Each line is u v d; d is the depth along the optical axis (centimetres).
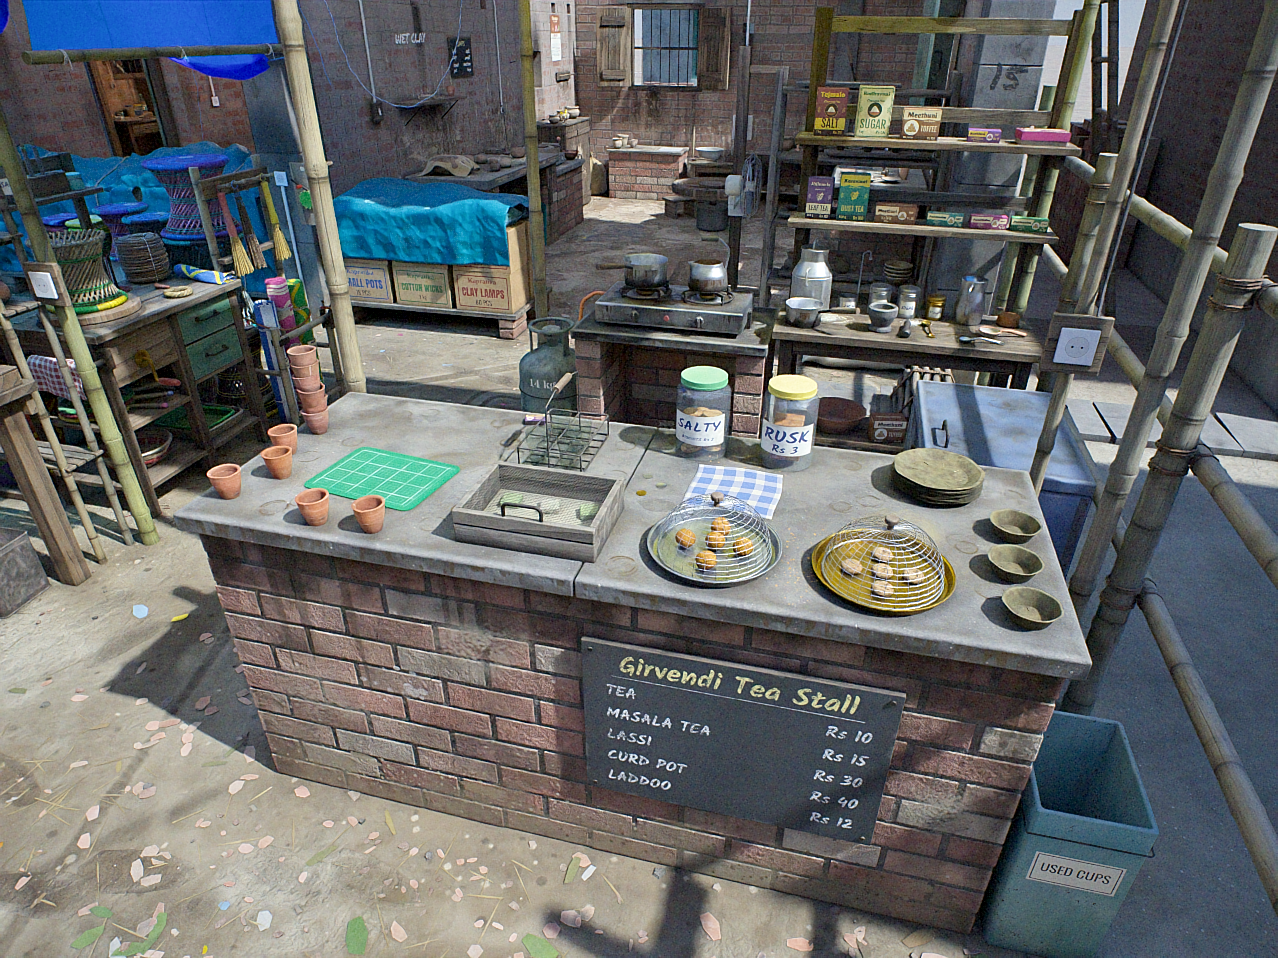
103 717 234.3
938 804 161.5
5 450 262.2
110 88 942.6
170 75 745.7
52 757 221.2
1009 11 368.0
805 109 904.3
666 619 155.6
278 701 201.0
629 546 162.5
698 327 310.0
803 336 301.3
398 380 460.4
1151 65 157.2
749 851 183.7
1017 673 141.6
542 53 841.0
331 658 187.8
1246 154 151.8
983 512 174.8
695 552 160.2
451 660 177.0
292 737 207.8
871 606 142.5
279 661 192.6
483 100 726.3
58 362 273.4
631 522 170.3
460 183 603.5
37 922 179.8
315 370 197.7
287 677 195.0
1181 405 184.7
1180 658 186.4
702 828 183.6
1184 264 164.3
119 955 173.4
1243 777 156.0
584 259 703.4
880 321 299.0
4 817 203.9
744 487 183.5
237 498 177.8
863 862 175.9
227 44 308.0
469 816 204.2
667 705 164.6
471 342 516.5
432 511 173.6
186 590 287.9
